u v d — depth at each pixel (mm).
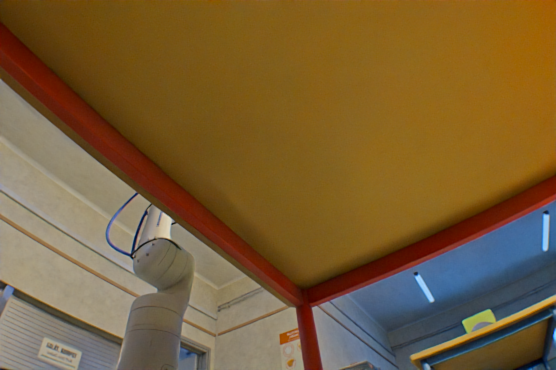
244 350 4108
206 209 545
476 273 5648
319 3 353
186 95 413
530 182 577
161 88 404
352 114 452
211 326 4584
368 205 579
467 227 616
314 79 413
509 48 399
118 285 3545
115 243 3819
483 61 411
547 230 4882
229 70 397
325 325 4098
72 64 371
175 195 485
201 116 435
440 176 546
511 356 1770
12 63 322
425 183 554
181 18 351
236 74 401
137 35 358
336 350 4008
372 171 526
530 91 445
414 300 6066
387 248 671
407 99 443
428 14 367
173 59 381
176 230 4192
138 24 350
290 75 407
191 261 614
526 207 567
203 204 543
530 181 576
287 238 621
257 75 404
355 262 694
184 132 449
